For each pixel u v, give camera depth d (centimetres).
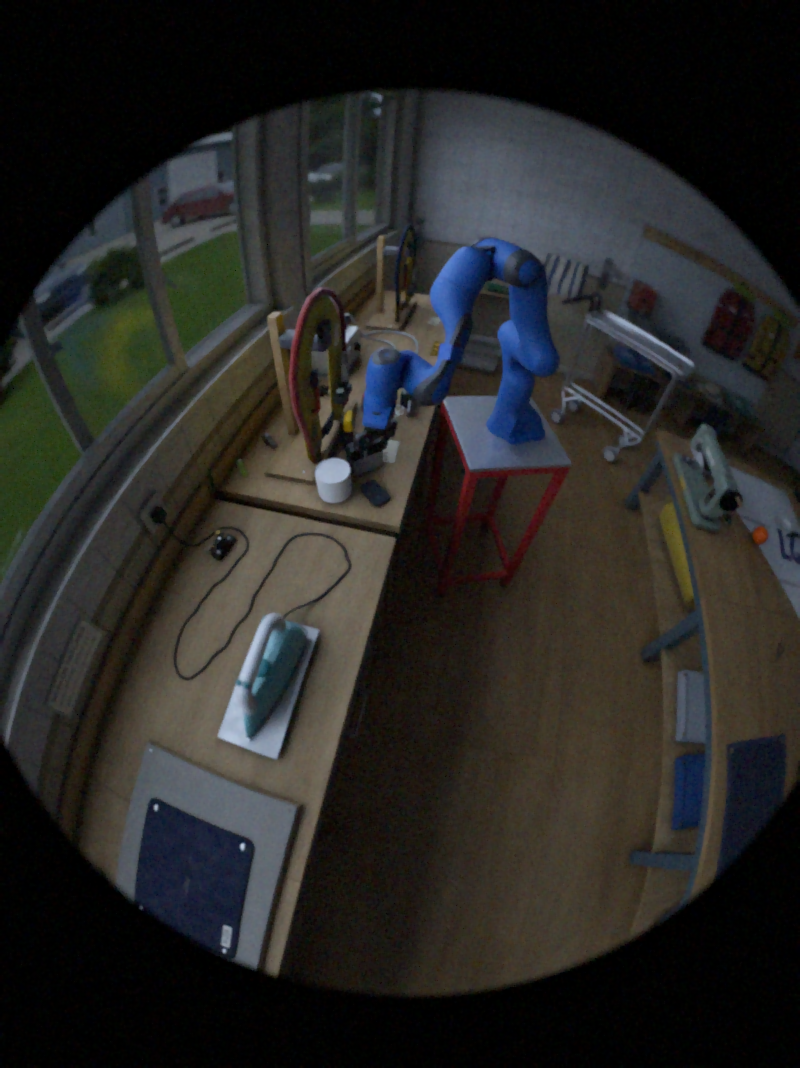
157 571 92.1
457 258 76.2
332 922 105.7
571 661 180.8
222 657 85.9
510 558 213.7
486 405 143.9
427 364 92.9
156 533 91.5
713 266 198.2
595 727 161.5
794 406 259.9
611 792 142.8
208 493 110.6
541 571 210.1
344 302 182.7
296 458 122.3
